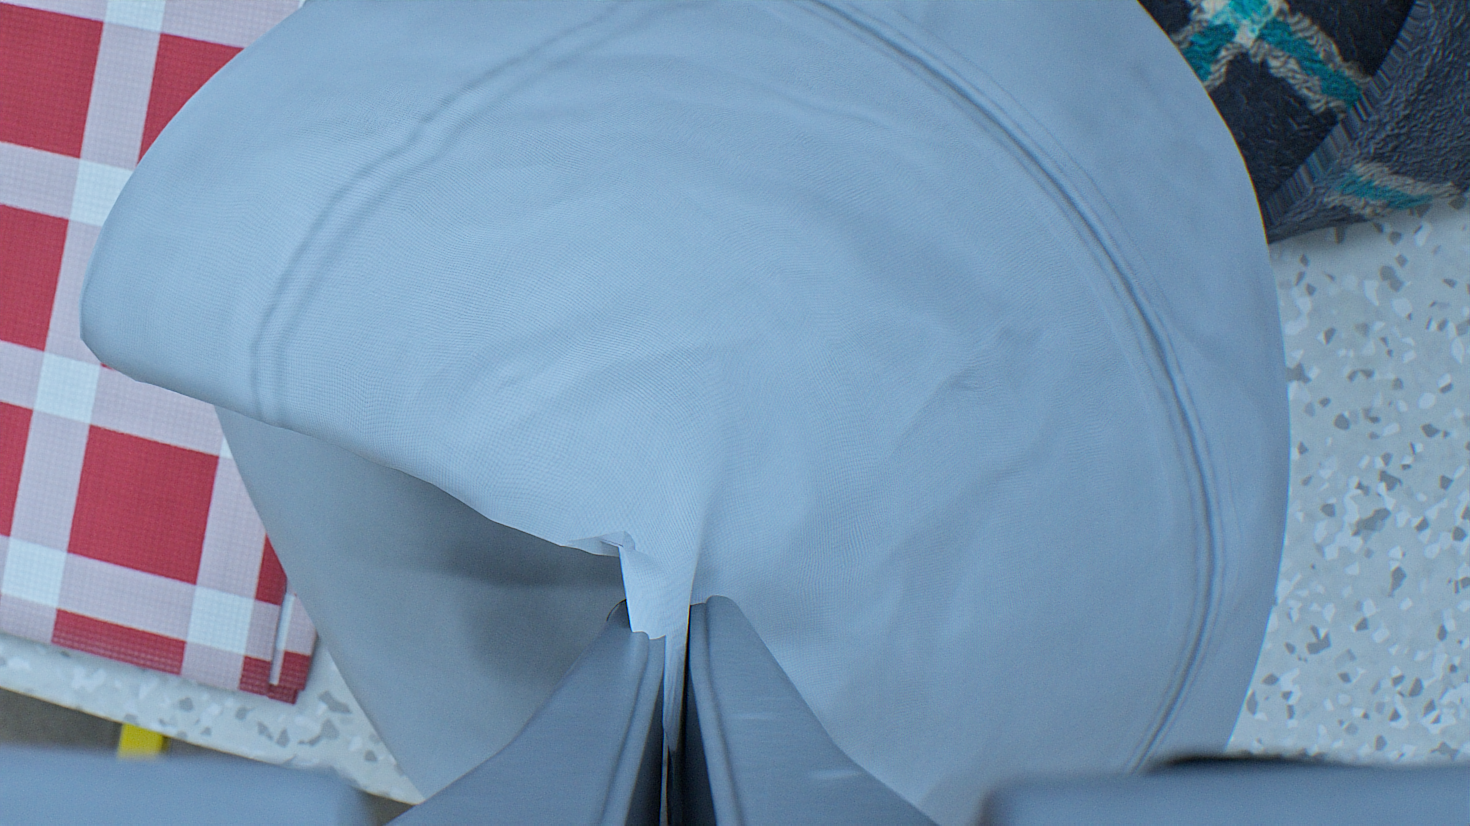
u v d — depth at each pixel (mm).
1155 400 184
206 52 356
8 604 376
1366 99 279
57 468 371
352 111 177
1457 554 304
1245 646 215
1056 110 201
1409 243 304
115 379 367
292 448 242
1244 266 219
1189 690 203
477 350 149
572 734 107
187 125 185
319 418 159
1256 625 217
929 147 181
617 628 130
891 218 168
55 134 368
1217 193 220
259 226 171
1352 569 311
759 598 142
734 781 98
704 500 135
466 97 176
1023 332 171
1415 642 308
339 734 368
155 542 367
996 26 208
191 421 363
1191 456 188
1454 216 301
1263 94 306
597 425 139
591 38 185
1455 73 272
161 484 366
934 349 160
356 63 184
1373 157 283
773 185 165
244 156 178
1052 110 200
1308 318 310
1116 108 209
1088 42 216
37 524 373
